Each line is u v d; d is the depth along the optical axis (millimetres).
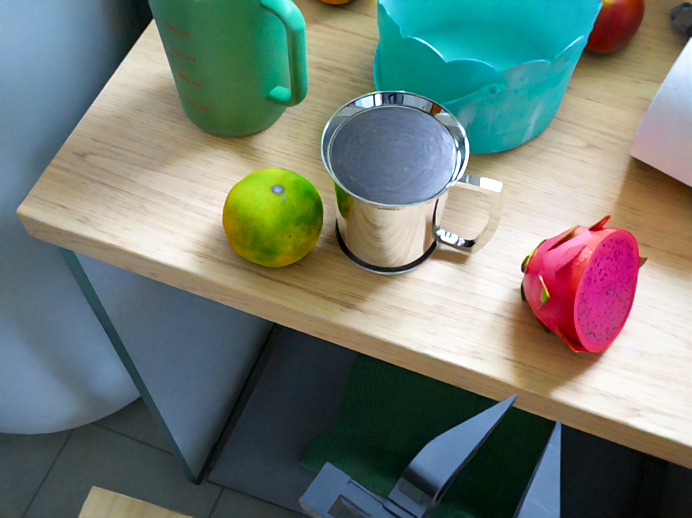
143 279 951
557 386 619
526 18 787
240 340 1417
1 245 972
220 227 691
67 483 1459
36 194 707
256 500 1445
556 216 698
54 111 893
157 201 704
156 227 691
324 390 1459
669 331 642
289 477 1360
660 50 797
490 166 725
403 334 640
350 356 1501
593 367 627
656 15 822
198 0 595
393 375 1473
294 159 728
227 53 644
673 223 694
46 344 1180
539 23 779
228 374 1413
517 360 629
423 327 643
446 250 680
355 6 827
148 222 693
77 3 857
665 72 783
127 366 1020
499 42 797
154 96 765
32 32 810
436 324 645
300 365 1460
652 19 819
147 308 989
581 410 612
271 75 691
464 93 656
